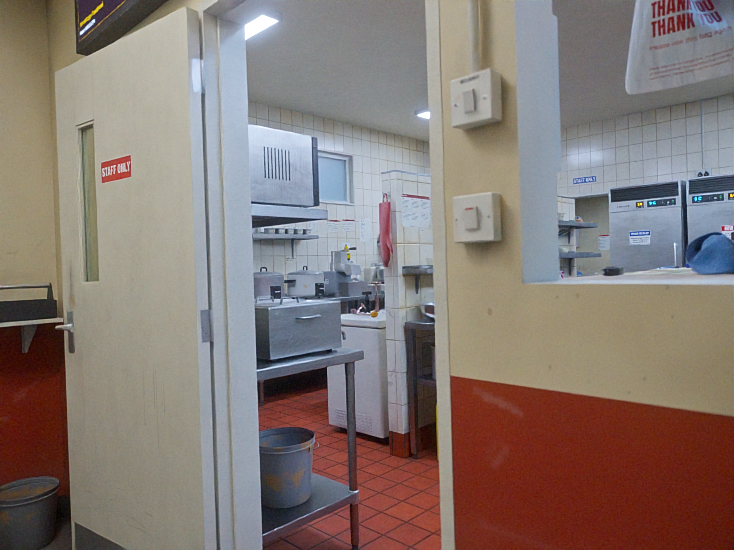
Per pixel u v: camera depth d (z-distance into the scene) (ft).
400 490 9.619
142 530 6.057
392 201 11.199
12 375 8.504
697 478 2.528
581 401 2.899
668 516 2.619
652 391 2.652
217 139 5.584
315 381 18.997
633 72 4.082
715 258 3.685
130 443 6.155
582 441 2.901
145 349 5.925
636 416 2.707
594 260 35.184
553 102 3.444
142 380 5.976
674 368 2.582
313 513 6.990
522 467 3.153
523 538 3.161
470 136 3.333
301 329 7.105
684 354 2.550
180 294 5.523
